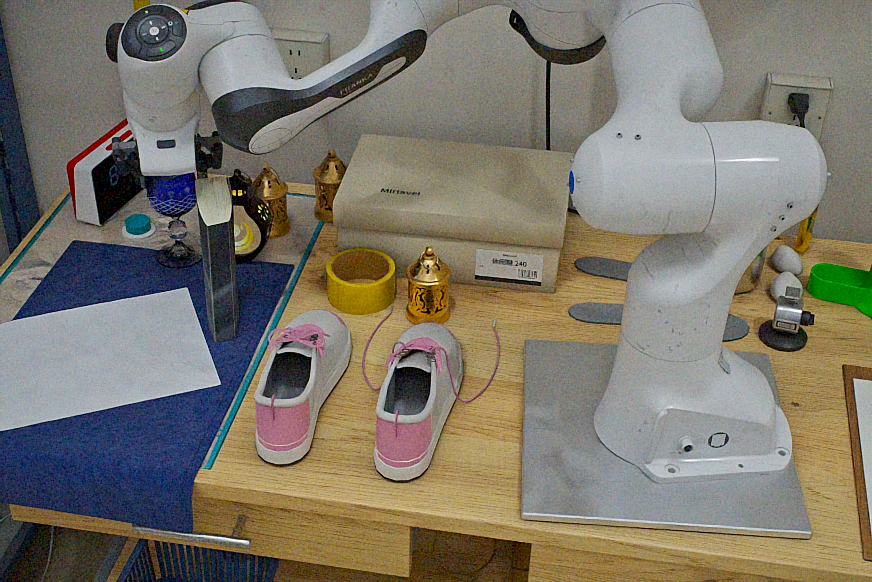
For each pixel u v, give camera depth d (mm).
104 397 1441
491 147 1738
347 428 1413
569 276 1675
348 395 1461
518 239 1594
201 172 1591
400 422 1291
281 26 1742
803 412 1453
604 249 1732
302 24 1735
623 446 1359
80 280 1635
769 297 1644
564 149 1779
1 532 2177
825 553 1271
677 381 1298
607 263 1697
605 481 1334
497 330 1572
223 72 1340
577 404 1438
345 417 1428
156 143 1413
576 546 1296
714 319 1261
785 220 1198
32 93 1879
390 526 1385
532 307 1614
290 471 1353
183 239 1730
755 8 1611
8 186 1963
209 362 1498
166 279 1641
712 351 1292
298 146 1853
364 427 1415
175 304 1594
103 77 1841
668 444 1334
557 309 1612
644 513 1296
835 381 1502
